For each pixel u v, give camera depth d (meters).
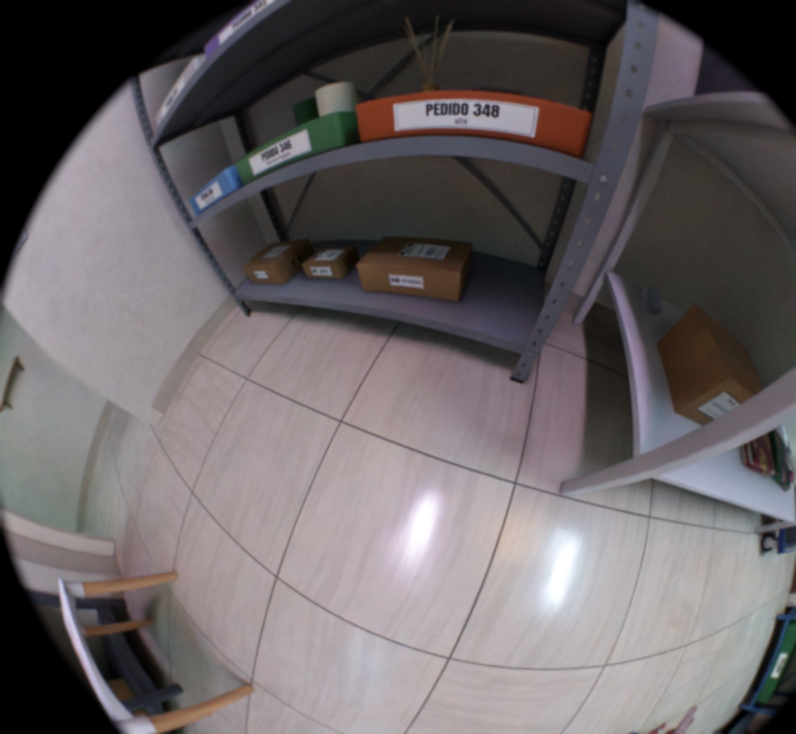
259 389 0.592
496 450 0.519
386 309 0.524
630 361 0.337
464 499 0.473
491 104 0.111
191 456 0.483
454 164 0.413
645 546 0.390
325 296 0.561
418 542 0.432
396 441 0.528
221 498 0.439
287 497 0.460
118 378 0.291
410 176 0.474
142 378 0.412
